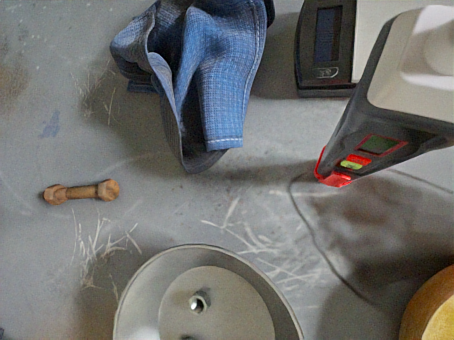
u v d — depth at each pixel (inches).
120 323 6.82
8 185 11.09
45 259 9.89
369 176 6.72
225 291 7.03
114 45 7.83
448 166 6.22
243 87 7.59
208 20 6.71
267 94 7.92
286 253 7.14
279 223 7.30
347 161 3.74
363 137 2.56
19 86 11.72
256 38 7.16
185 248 6.42
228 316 6.92
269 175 7.57
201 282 7.28
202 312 6.79
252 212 7.59
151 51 8.06
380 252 6.42
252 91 8.09
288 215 7.25
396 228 6.38
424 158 6.40
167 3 7.29
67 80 10.78
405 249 6.26
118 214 9.09
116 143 9.53
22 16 12.33
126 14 10.21
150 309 7.36
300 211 7.17
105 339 8.60
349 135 2.66
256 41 7.17
